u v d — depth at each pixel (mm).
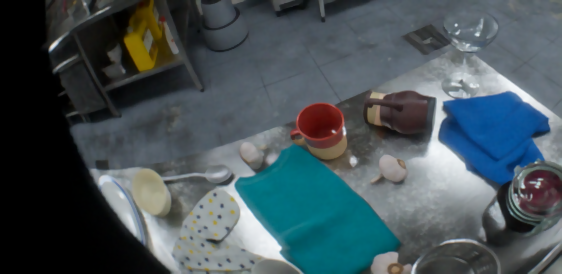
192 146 1241
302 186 417
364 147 523
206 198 352
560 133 522
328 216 362
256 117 1537
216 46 2012
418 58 2075
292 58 2040
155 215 228
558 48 2122
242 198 374
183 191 347
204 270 186
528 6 2691
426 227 372
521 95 633
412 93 547
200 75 1784
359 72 1943
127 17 1804
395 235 359
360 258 299
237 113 1540
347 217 370
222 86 1723
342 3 2729
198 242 250
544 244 304
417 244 342
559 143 500
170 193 327
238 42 2117
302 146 513
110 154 847
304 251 299
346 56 2084
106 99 1077
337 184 423
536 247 303
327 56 2077
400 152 515
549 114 573
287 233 318
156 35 1619
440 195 429
